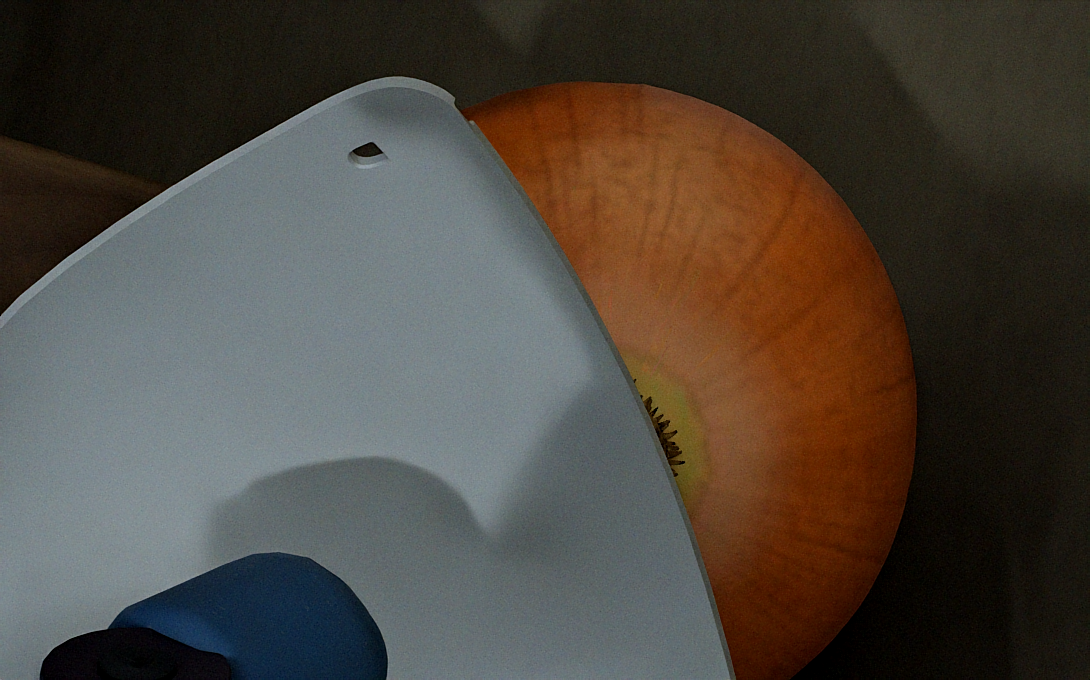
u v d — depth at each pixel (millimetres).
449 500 283
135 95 710
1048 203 373
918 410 386
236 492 285
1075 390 358
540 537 282
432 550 286
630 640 282
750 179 303
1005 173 383
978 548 367
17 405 273
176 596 238
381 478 283
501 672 289
